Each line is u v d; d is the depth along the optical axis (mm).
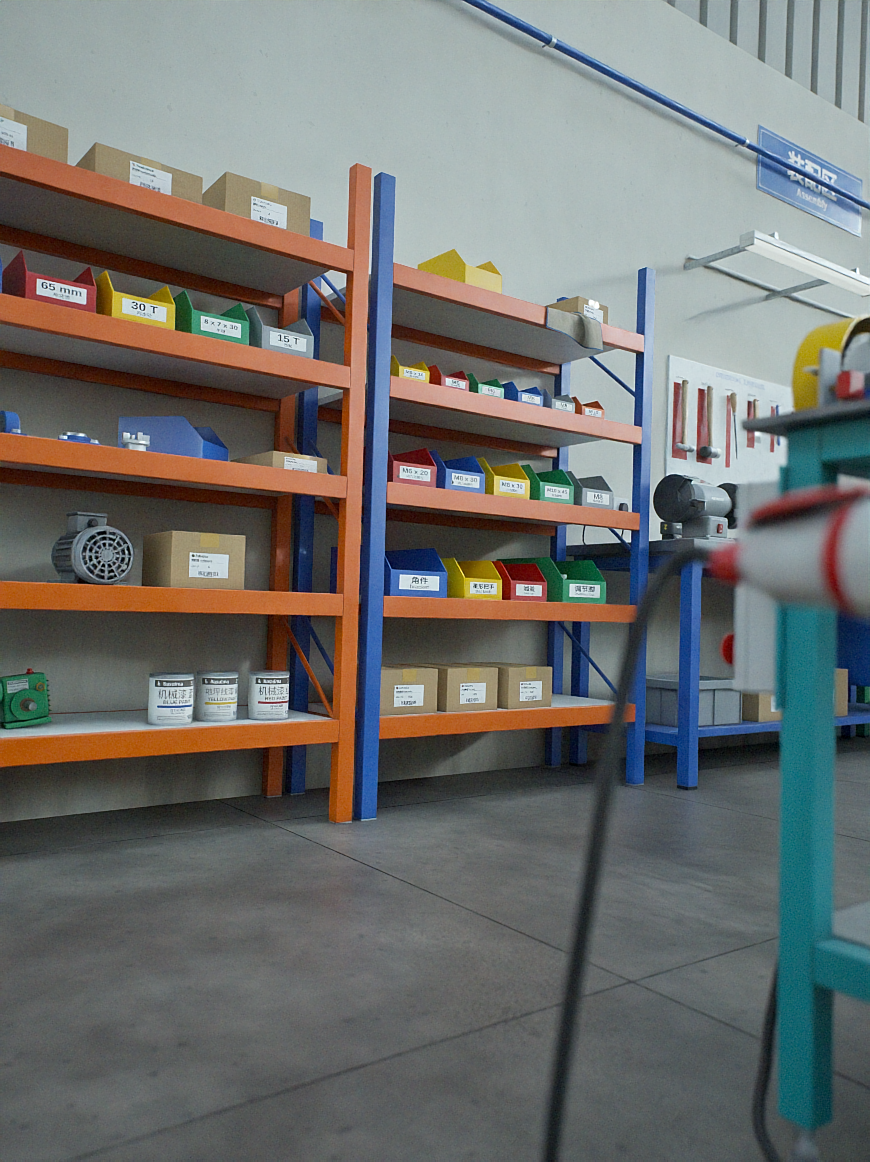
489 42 3491
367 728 2600
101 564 2221
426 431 3246
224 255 2598
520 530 3501
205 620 2815
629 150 3941
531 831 2527
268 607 2423
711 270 4262
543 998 1442
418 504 2708
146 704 2708
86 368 2567
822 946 963
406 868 2133
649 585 655
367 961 1570
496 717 2878
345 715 2558
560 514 3045
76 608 2139
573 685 3644
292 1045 1267
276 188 2507
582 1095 1160
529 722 2958
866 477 1085
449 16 3381
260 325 2439
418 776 3277
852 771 3722
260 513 2925
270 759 2874
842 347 1187
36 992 1420
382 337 2639
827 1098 982
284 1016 1354
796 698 994
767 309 4514
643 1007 1422
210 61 2842
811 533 543
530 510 2967
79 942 1627
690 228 4175
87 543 2200
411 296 2886
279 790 2891
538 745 3615
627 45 3936
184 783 2774
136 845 2274
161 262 2668
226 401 2807
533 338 3289
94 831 2402
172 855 2192
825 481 992
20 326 2089
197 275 2757
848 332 1264
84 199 2181
